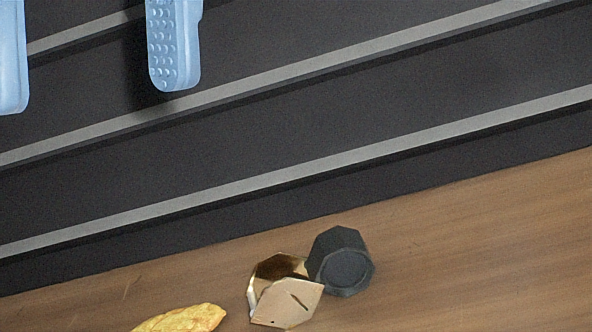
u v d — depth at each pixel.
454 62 0.878
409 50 0.866
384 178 0.939
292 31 0.888
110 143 0.959
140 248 1.014
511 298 0.680
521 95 0.879
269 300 0.729
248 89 0.904
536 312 0.665
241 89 0.907
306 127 0.926
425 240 0.746
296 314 0.735
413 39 0.861
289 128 0.929
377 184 0.942
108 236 1.007
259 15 0.887
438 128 0.901
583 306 0.653
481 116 0.890
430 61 0.881
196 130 0.945
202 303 0.791
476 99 0.888
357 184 0.946
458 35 0.853
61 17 0.914
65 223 1.011
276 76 0.899
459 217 0.748
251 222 0.981
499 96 0.883
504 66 0.872
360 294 0.735
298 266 0.749
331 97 0.910
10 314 0.872
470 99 0.889
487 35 0.862
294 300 0.731
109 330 0.811
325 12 0.876
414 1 0.859
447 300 0.701
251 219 0.980
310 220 0.808
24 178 0.998
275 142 0.937
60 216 1.010
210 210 0.979
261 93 0.903
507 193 0.746
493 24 0.843
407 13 0.864
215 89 0.918
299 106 0.918
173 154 0.960
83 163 0.980
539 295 0.673
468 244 0.727
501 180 0.757
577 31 0.848
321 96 0.911
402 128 0.910
